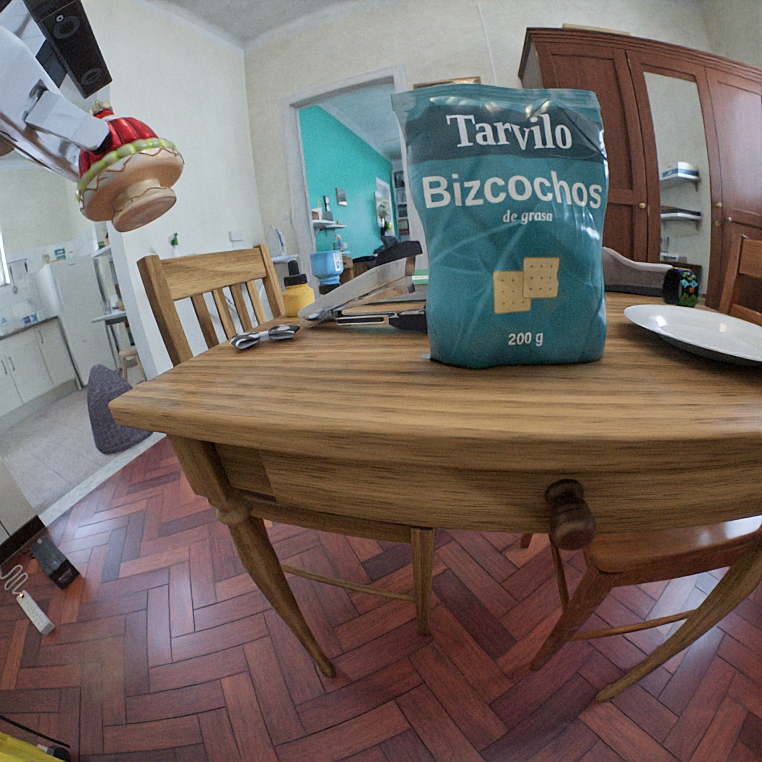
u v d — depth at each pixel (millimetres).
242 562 339
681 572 289
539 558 762
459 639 597
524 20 1163
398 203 6309
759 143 627
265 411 186
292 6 1348
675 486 146
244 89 1909
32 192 2153
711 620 192
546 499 173
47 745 213
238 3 1183
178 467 1370
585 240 162
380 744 388
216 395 219
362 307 480
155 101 1249
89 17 611
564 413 145
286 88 1856
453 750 357
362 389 201
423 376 209
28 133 83
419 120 164
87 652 501
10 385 1993
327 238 3549
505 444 140
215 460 273
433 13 1317
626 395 151
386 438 157
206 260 537
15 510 815
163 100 1296
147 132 137
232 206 2068
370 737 404
